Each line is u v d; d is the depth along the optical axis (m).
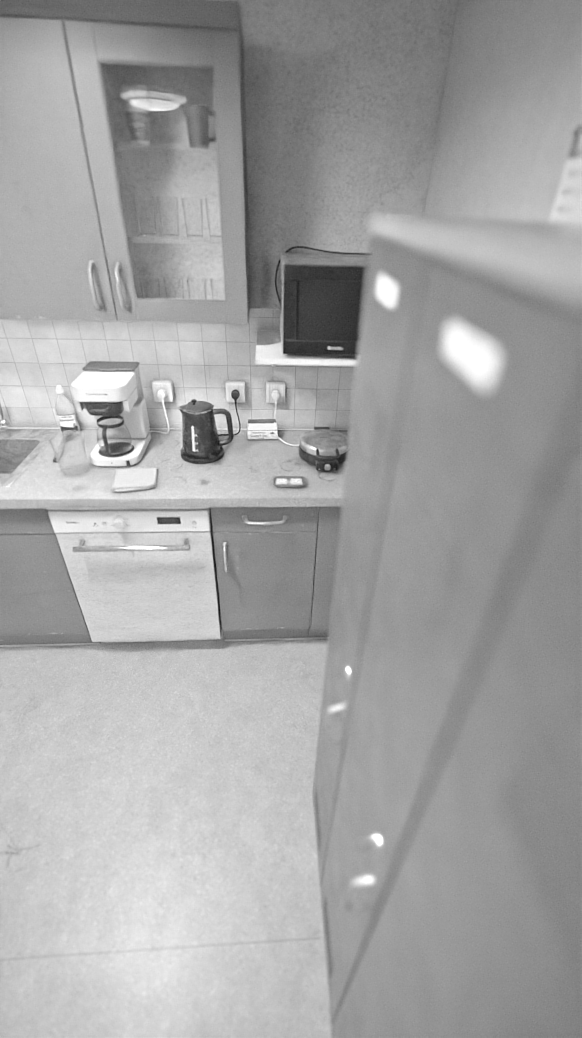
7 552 1.813
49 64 1.212
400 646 0.521
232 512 1.765
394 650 0.546
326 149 1.605
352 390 2.102
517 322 0.274
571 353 0.225
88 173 1.346
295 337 1.554
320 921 1.406
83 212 1.399
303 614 2.113
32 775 1.731
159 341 1.931
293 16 1.415
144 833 1.585
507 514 0.287
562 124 0.924
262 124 1.557
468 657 0.344
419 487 0.446
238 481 1.781
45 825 1.596
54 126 1.283
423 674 0.445
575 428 0.229
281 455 1.973
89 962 1.315
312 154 1.611
